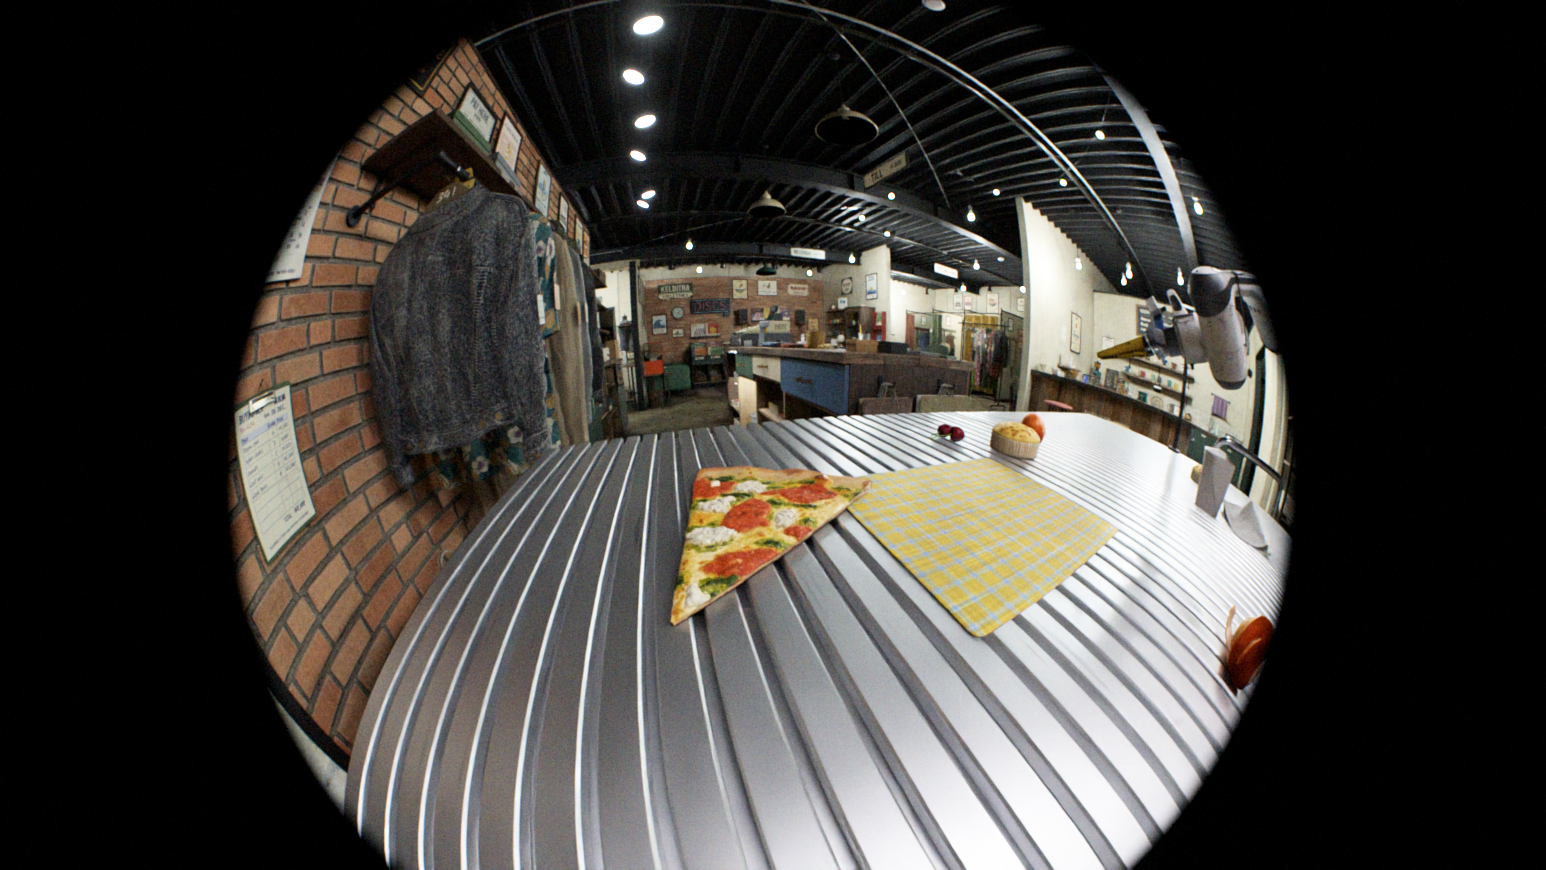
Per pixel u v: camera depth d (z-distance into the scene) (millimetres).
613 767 93
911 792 82
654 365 4907
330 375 250
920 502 299
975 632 151
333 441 292
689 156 1989
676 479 373
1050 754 71
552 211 1667
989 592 178
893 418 647
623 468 408
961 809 66
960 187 2146
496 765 75
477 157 371
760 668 149
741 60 799
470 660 131
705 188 2859
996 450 449
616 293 6242
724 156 2063
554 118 983
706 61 792
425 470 725
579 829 62
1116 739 54
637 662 148
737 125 1629
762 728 117
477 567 206
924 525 261
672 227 4069
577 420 887
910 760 94
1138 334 2096
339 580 268
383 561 458
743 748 108
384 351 388
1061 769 61
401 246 298
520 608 176
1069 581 170
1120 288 2670
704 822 75
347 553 318
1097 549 192
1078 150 643
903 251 4970
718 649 159
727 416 4336
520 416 595
